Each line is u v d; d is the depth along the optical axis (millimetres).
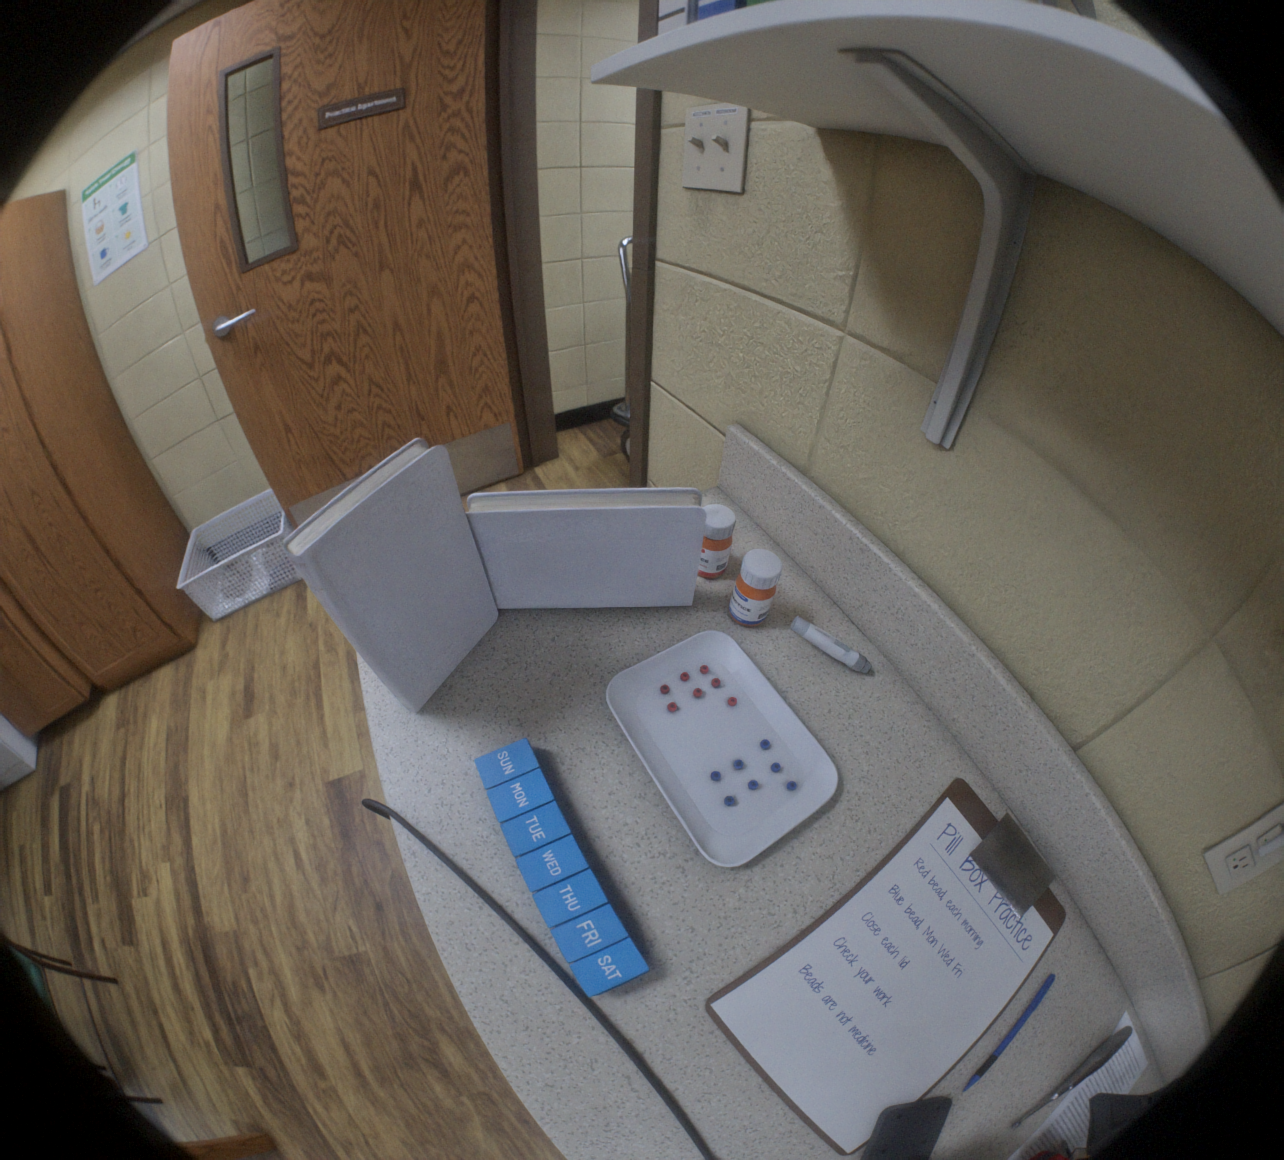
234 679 1136
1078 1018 122
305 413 1179
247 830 816
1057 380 202
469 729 377
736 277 444
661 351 646
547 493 388
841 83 125
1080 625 237
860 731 382
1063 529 236
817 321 378
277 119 482
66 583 635
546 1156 361
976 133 110
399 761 349
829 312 361
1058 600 253
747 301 447
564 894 267
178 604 1141
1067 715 257
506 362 1501
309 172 677
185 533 1294
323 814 907
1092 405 184
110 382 727
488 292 1282
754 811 332
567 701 402
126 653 946
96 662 842
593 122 1148
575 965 231
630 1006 226
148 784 787
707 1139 138
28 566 463
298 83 429
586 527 387
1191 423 115
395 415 1392
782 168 311
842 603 473
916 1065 157
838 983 227
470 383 1479
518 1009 218
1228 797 88
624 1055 197
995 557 301
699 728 383
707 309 513
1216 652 120
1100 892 192
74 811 540
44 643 593
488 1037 197
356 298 1045
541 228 1408
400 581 314
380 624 308
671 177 443
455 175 937
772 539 553
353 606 277
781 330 425
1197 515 127
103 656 863
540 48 820
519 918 270
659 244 533
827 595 494
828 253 327
